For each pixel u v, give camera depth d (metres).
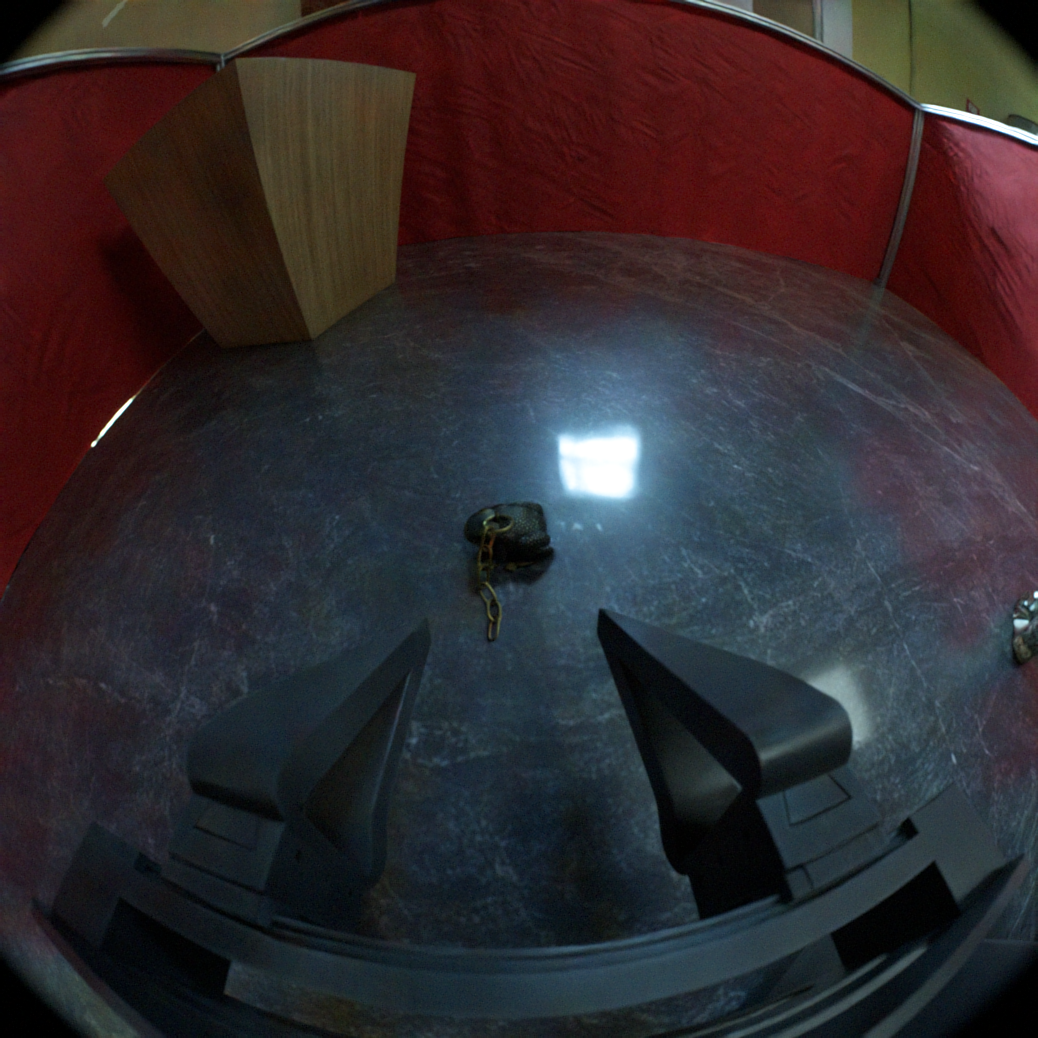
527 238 0.635
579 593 0.170
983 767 0.075
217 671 0.145
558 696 0.141
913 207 0.442
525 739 0.131
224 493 0.224
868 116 0.330
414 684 0.100
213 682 0.141
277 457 0.244
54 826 0.062
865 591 0.155
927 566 0.157
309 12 0.296
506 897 0.092
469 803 0.115
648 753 0.079
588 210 0.646
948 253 0.404
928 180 0.353
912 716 0.108
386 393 0.283
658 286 0.431
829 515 0.188
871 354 0.340
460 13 0.304
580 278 0.448
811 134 0.425
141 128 0.205
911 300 0.577
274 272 0.296
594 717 0.135
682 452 0.225
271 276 0.301
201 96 0.122
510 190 0.611
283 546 0.193
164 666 0.144
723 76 0.375
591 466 0.220
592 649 0.153
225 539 0.198
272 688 0.062
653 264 0.505
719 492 0.204
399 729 0.087
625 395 0.266
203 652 0.151
